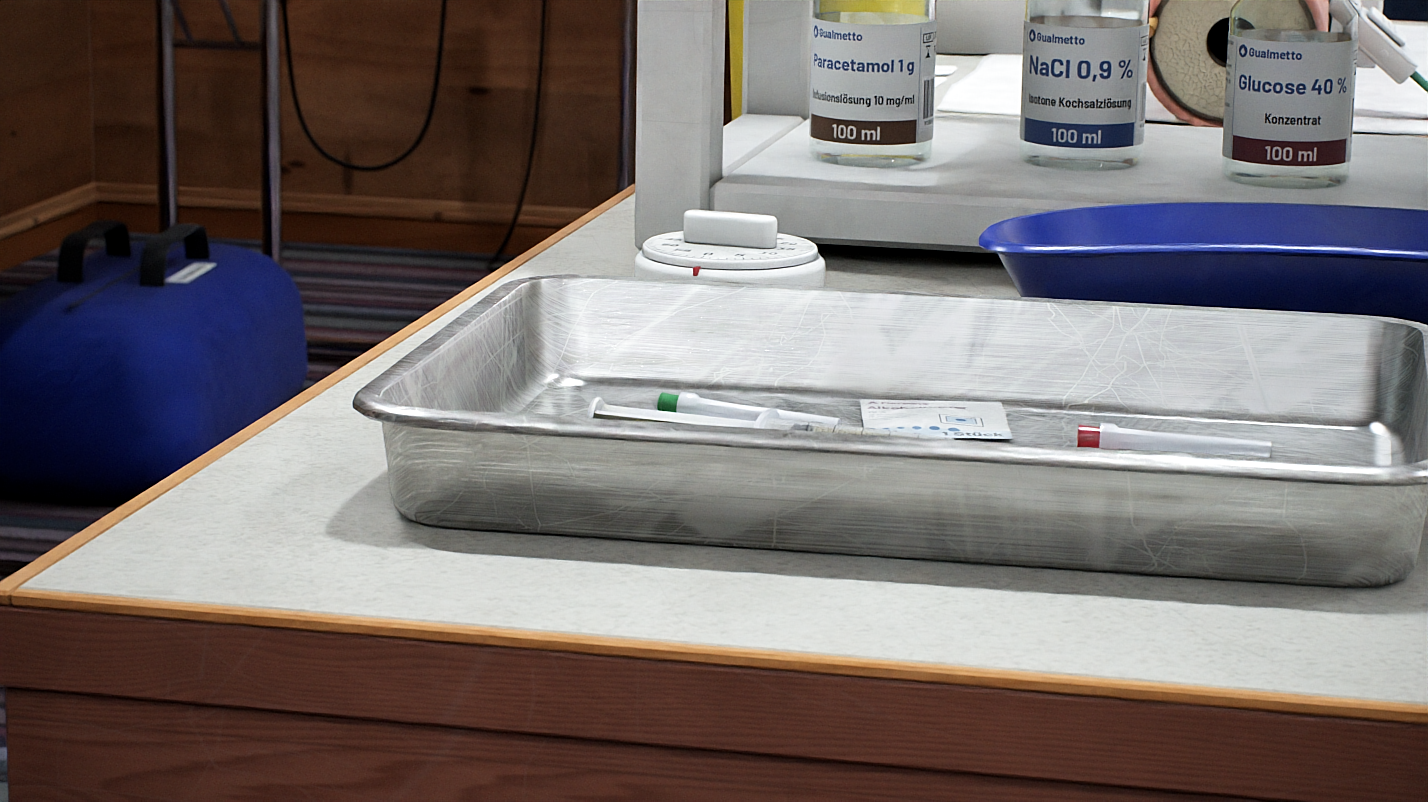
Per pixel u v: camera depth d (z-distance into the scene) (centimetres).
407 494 91.2
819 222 130.5
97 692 84.8
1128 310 105.6
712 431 88.0
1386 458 100.8
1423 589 87.1
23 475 376.9
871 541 88.8
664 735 81.6
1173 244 113.9
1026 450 86.6
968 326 106.6
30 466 376.2
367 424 103.2
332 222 545.5
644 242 121.9
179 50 546.2
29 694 85.6
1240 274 115.1
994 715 79.6
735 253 119.9
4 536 367.8
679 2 129.9
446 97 537.9
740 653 80.8
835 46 135.2
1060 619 83.9
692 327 108.3
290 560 88.0
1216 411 105.4
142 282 389.8
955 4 197.5
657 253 119.9
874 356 107.3
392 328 481.4
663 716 81.5
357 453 99.5
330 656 83.1
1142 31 135.7
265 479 96.3
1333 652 81.5
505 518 90.6
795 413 102.1
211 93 546.6
